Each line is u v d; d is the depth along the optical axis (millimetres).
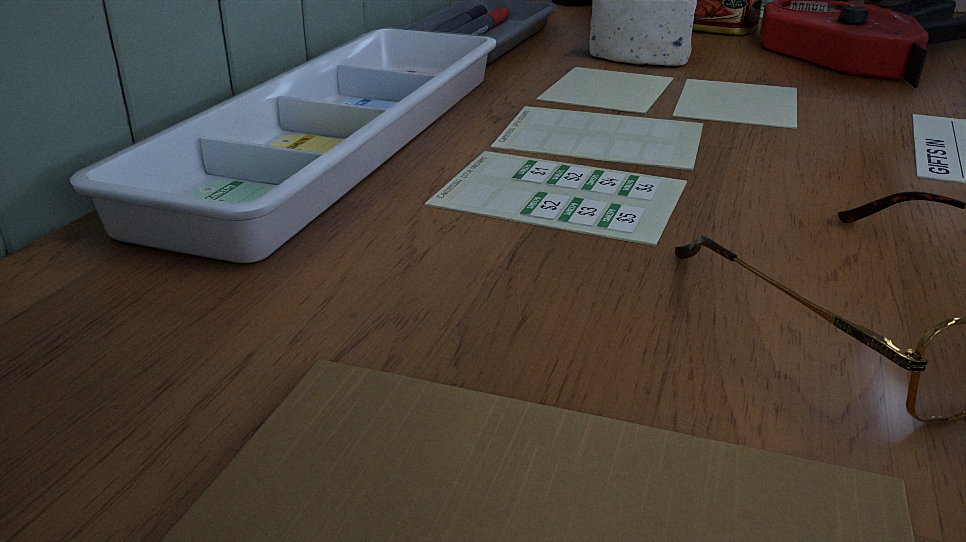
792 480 268
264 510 255
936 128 577
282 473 269
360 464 273
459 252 414
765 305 371
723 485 266
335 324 355
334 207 461
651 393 314
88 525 255
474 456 277
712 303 372
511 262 405
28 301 371
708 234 434
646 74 701
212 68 553
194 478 273
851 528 250
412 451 279
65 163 452
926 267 403
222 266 400
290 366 328
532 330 352
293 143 536
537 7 856
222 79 564
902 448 288
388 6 777
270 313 363
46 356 334
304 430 288
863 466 280
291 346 340
